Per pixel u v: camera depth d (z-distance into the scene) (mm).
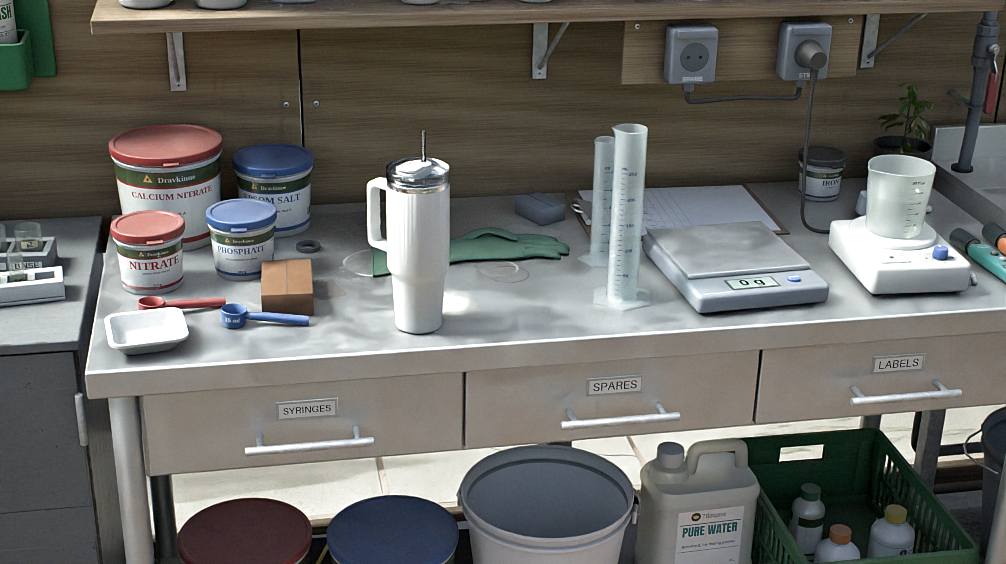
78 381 1861
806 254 2132
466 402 1884
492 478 2313
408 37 2210
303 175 2130
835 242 2110
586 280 2023
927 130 2464
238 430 1832
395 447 1890
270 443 1849
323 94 2220
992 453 2373
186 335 1772
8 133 2146
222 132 2212
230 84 2184
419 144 2286
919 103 2294
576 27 2259
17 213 2199
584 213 2234
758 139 2405
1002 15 2402
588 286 2003
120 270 1950
